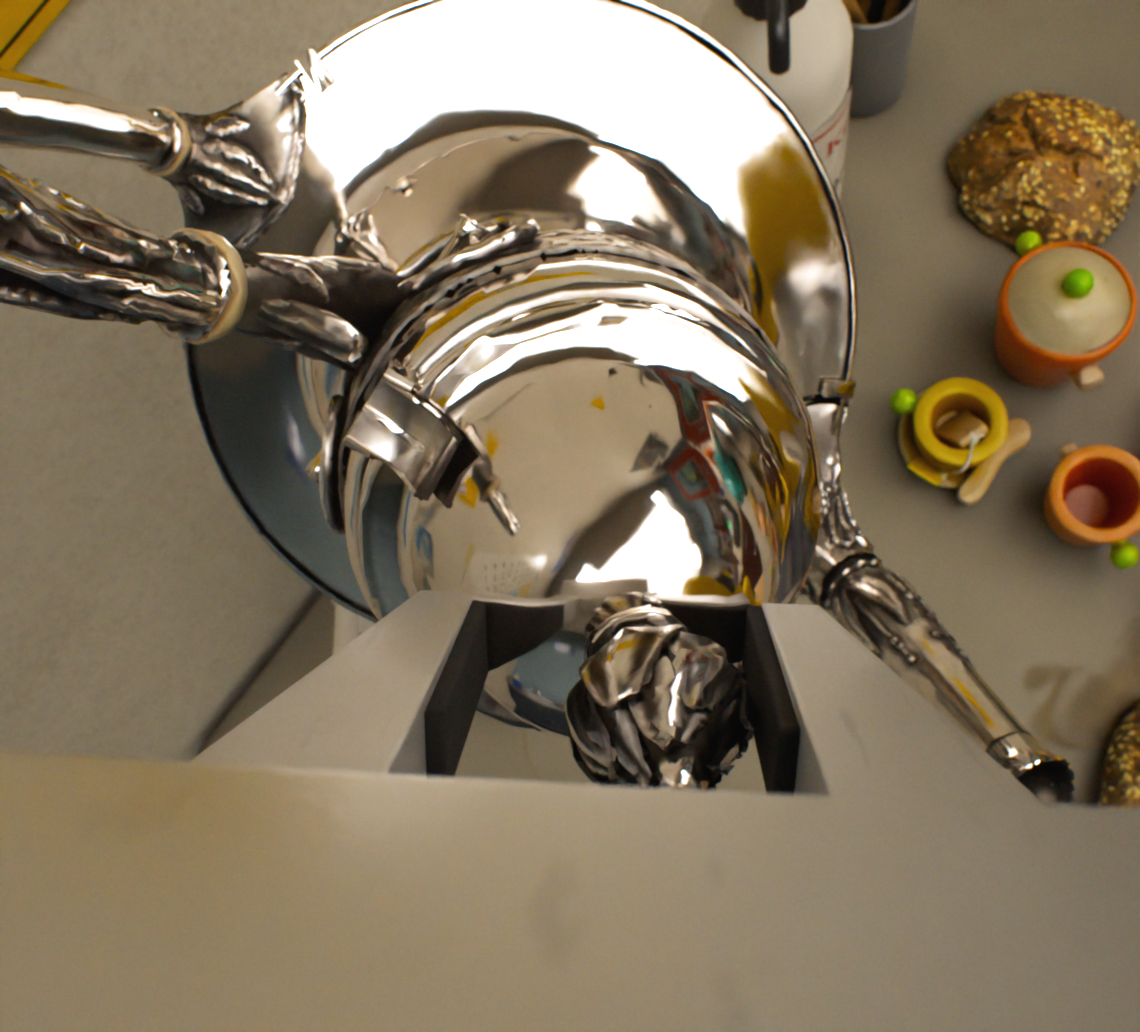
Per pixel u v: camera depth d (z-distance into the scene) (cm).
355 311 16.5
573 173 20.8
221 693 69.2
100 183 37.8
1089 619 58.3
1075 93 65.6
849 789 8.1
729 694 10.5
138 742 64.3
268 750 8.6
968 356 63.3
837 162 53.3
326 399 23.0
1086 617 58.4
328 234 22.3
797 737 9.5
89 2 33.1
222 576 60.7
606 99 21.9
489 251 15.3
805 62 45.0
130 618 55.8
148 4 34.8
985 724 19.6
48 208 10.9
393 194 21.5
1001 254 64.3
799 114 47.2
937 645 21.7
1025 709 58.0
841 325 24.8
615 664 10.4
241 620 65.5
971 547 60.7
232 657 67.5
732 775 60.8
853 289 24.4
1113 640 57.8
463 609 12.2
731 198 23.1
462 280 15.3
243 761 8.5
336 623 36.4
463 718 11.0
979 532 60.8
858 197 67.3
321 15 41.2
